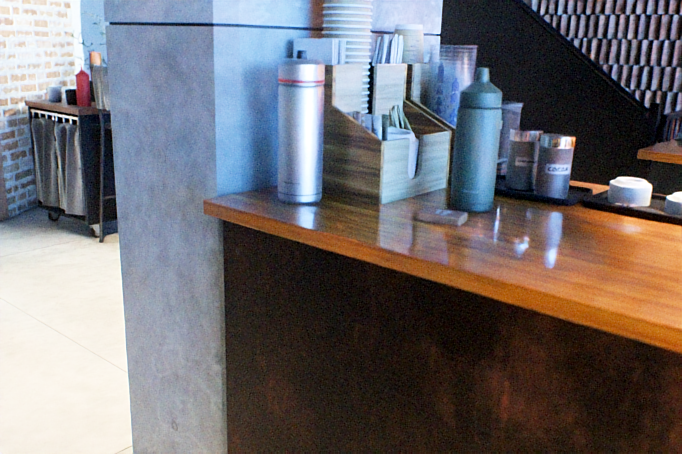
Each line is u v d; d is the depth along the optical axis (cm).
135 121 129.2
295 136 105.7
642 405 71.8
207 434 133.9
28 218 449.4
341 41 112.8
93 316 297.0
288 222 98.2
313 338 103.7
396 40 123.5
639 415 72.3
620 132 299.6
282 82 104.7
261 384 114.4
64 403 226.7
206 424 133.4
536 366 79.3
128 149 132.6
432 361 89.3
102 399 229.9
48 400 228.3
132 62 126.1
